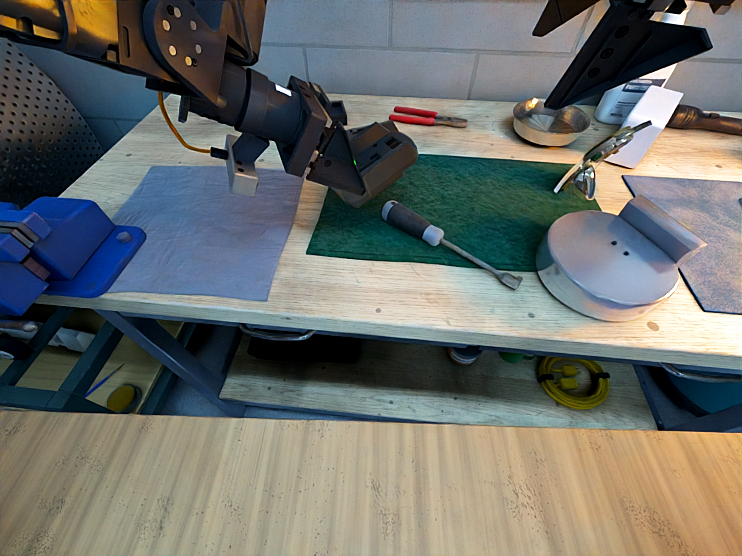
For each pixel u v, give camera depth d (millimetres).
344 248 489
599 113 719
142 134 700
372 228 516
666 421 1189
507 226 518
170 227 523
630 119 566
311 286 451
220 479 289
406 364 1067
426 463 296
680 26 225
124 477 290
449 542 262
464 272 466
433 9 672
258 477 290
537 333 406
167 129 713
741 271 461
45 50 815
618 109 693
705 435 310
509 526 268
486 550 259
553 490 284
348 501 279
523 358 1059
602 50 242
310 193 576
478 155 649
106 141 1008
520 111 709
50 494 282
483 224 521
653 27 225
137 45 214
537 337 405
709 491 283
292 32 730
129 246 479
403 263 476
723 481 288
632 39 233
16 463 297
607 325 413
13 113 672
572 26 670
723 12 214
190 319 590
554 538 264
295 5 691
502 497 281
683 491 283
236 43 290
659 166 625
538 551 259
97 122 959
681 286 450
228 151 377
